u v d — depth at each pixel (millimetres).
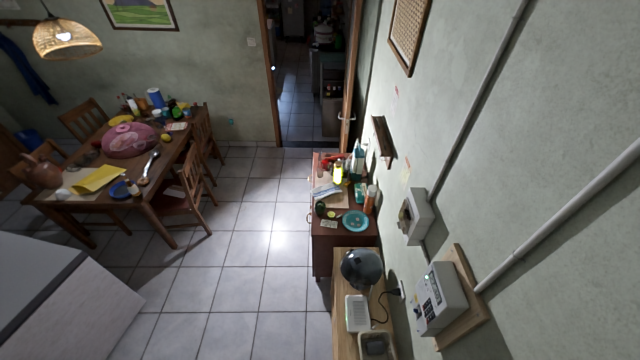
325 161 2140
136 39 2656
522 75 528
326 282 2303
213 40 2675
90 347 1692
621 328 352
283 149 3653
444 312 691
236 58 2806
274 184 3154
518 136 537
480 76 665
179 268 2355
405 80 1246
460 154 756
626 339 346
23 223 2649
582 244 405
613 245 362
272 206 2907
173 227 2450
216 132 3488
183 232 2629
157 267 2356
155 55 2771
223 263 2403
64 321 1501
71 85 2991
